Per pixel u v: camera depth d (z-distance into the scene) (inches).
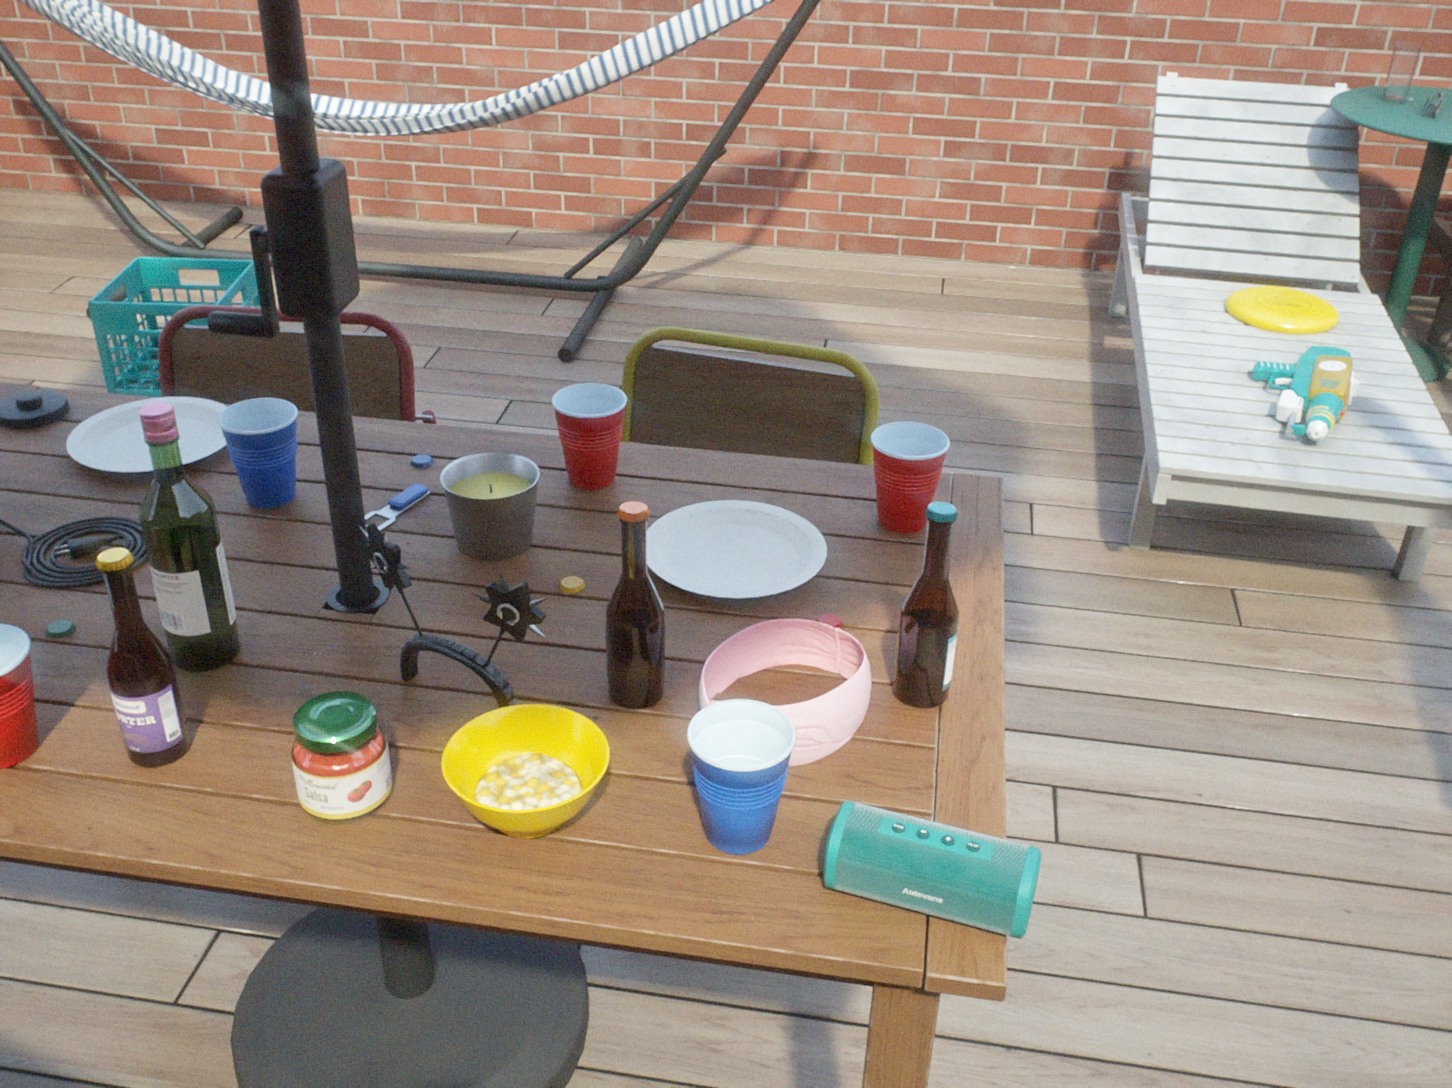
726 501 72.53
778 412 87.94
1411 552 121.22
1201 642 114.31
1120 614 117.55
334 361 58.97
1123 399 152.90
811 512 73.05
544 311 171.30
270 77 53.05
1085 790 98.93
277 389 91.37
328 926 82.85
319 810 52.26
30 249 185.91
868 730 57.98
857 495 74.66
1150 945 86.71
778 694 59.92
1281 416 119.50
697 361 88.57
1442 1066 79.50
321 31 187.26
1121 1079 78.37
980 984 46.93
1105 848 94.03
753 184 188.00
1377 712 106.89
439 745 56.68
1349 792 99.13
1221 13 168.00
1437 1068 79.38
